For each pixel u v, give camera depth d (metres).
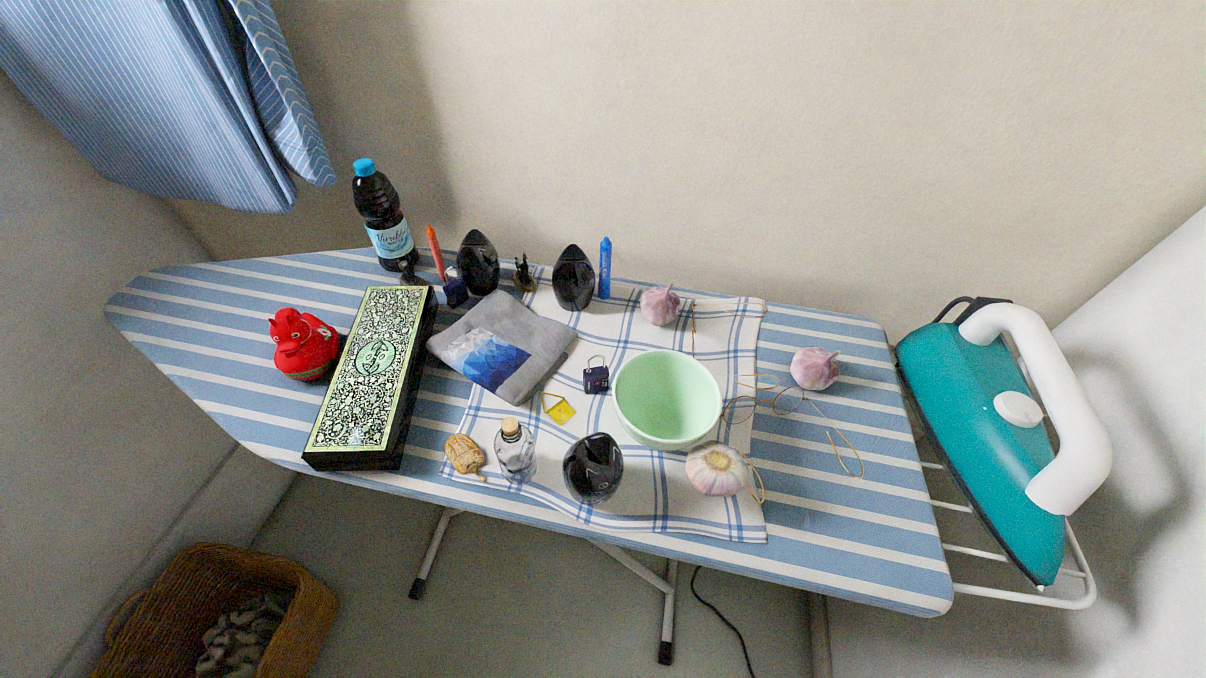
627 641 1.138
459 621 1.159
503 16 0.512
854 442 0.528
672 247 0.693
